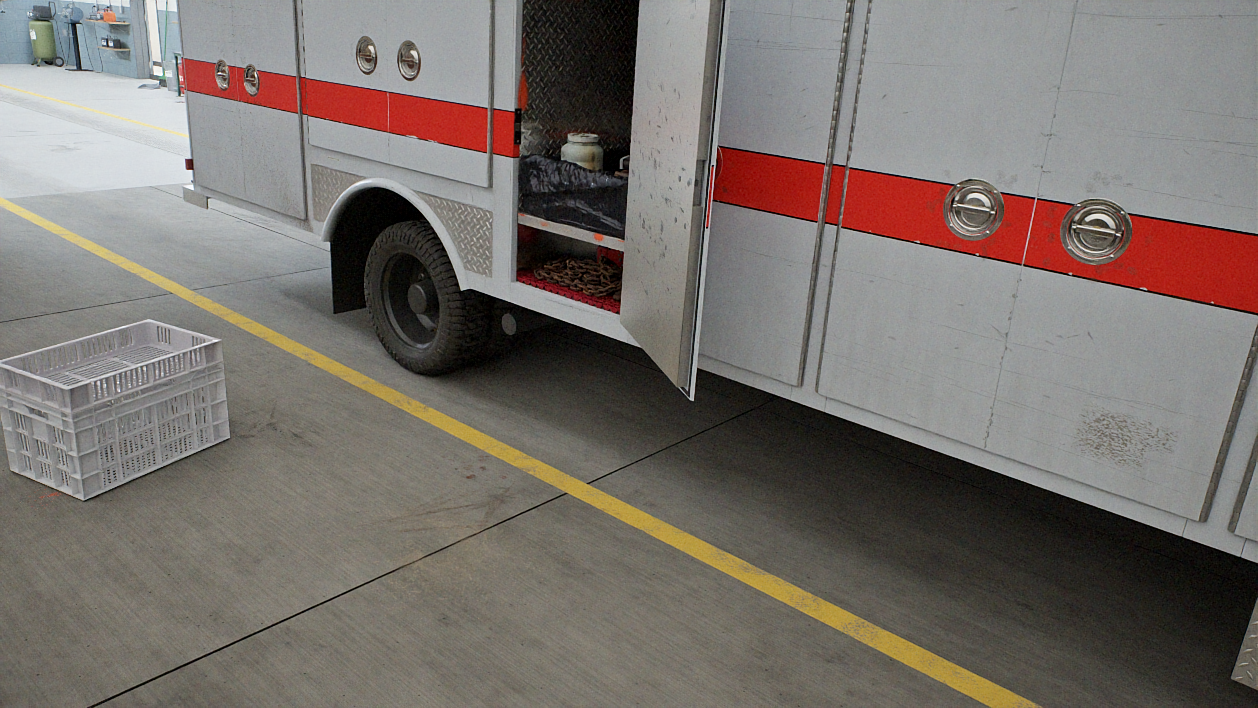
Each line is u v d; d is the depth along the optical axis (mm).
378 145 4017
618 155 3851
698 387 4425
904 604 2850
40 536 2925
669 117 2671
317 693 2340
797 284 2772
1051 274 2286
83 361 3433
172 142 10399
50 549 2862
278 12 4315
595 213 3324
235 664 2423
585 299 3442
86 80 16255
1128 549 3239
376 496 3281
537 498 3334
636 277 3030
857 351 2686
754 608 2786
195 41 4897
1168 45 2023
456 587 2797
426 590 2775
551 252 3774
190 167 5216
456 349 4187
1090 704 2470
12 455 3280
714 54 2402
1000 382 2427
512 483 3428
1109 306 2214
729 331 2977
